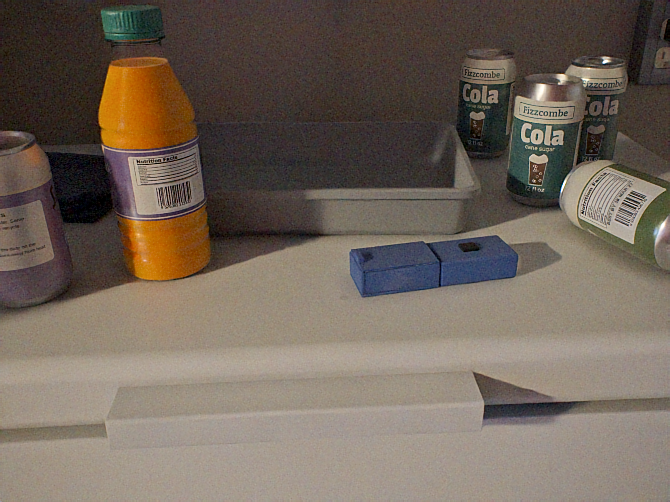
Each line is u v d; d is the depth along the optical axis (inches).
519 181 25.50
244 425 16.16
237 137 30.53
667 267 20.31
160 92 18.50
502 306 18.99
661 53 36.61
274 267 21.42
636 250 20.67
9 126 38.19
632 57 38.00
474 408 16.32
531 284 20.15
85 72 37.06
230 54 37.01
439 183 27.91
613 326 17.97
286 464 18.80
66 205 25.09
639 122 40.17
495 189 27.57
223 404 16.37
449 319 18.40
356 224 23.21
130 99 18.27
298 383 17.08
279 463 18.77
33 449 18.02
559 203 23.63
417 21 36.78
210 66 37.25
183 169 19.39
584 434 18.89
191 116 19.39
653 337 17.62
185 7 35.79
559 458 19.26
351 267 20.44
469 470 19.29
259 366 17.10
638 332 17.74
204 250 21.06
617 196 21.05
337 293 19.81
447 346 17.36
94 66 36.94
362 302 19.31
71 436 18.05
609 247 22.40
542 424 18.64
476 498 19.82
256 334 17.85
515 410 18.72
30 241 18.41
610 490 19.95
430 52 37.58
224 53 36.97
